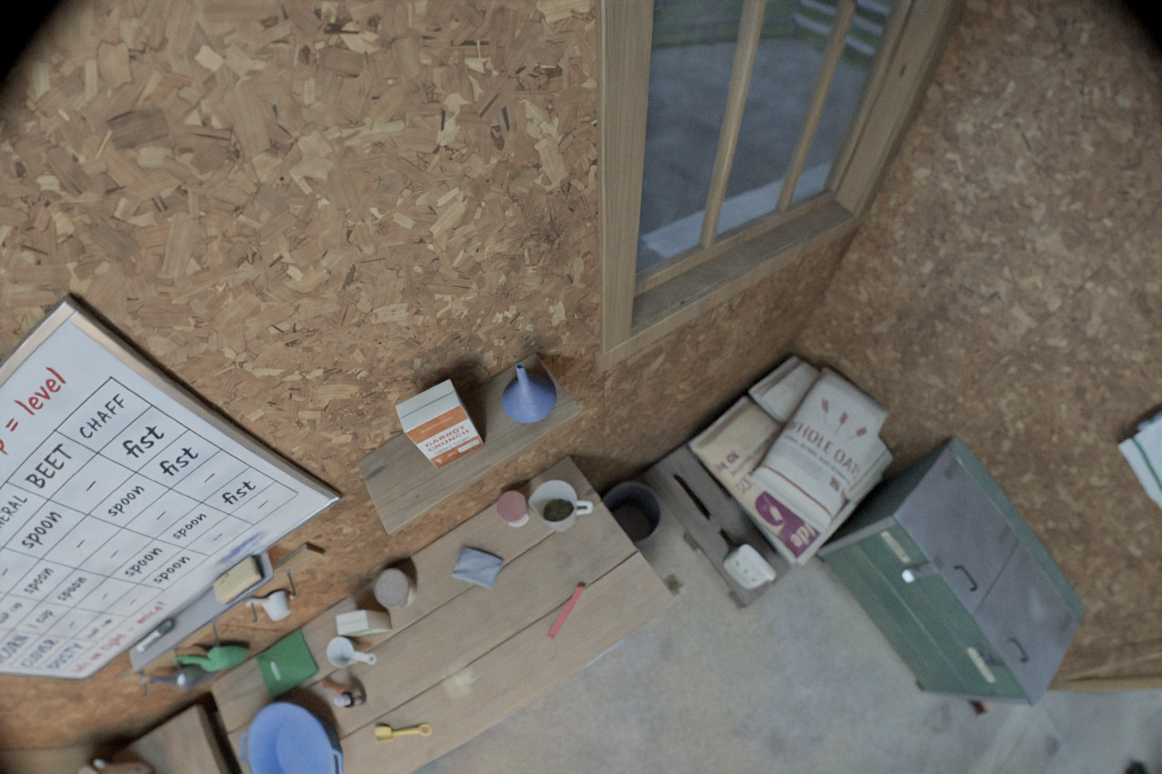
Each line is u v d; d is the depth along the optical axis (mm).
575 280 748
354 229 430
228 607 666
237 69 229
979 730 1462
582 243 684
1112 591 948
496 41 348
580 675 1748
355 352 568
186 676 793
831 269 1544
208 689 1022
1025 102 646
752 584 1669
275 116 282
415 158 409
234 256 354
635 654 1785
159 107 205
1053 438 1045
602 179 576
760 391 1906
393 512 701
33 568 341
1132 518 827
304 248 405
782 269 1253
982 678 1179
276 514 679
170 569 570
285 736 946
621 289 820
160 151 231
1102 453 884
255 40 220
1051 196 728
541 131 473
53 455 302
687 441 2202
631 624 1124
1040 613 1089
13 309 200
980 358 1200
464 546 1227
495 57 363
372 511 909
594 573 1189
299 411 573
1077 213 685
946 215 1053
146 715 866
